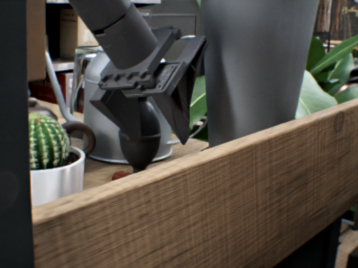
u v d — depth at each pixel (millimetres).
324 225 654
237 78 629
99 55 778
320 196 622
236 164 454
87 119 789
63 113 854
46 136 510
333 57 1335
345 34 7473
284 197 543
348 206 714
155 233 383
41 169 510
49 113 711
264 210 512
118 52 580
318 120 574
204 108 1379
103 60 764
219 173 435
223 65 634
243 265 503
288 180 542
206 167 418
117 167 761
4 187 225
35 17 249
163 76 579
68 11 3179
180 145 884
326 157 613
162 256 395
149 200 370
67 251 317
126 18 562
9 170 225
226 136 661
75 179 520
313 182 596
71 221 315
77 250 323
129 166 768
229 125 653
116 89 645
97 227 334
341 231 2140
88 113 784
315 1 622
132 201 356
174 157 819
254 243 510
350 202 717
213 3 622
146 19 3595
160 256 393
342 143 646
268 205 517
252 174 479
